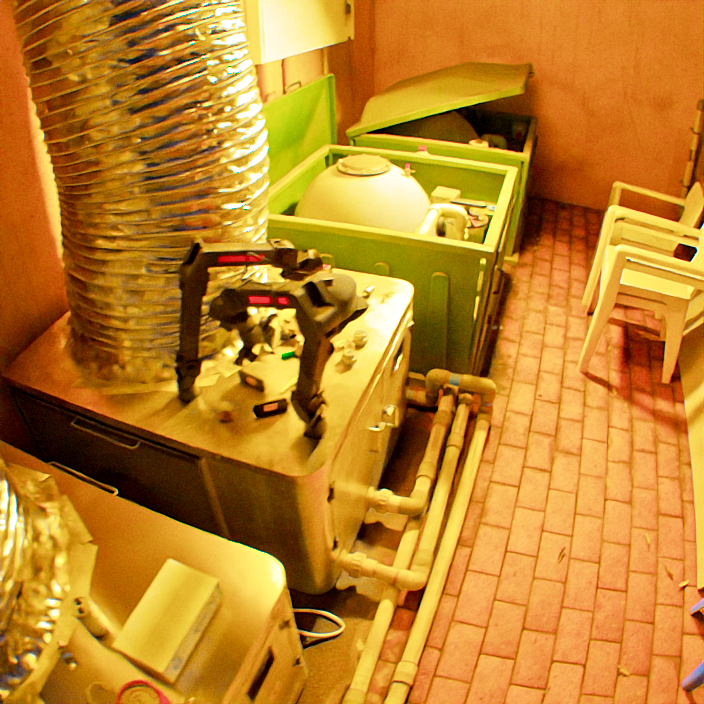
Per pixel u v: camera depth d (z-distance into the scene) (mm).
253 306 1317
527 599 1728
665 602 1643
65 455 1795
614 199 3183
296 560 1636
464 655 1580
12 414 1873
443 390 2437
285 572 1713
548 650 1565
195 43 1247
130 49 1164
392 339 1843
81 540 1186
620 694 1396
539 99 3885
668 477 2102
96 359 1692
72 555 1150
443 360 2497
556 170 4174
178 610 988
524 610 1695
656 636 1542
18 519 1046
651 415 2397
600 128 3837
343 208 2485
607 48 3445
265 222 1814
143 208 1412
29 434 1809
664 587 1693
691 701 1315
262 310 1871
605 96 3673
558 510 2020
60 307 2049
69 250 1563
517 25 3593
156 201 1414
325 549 1608
